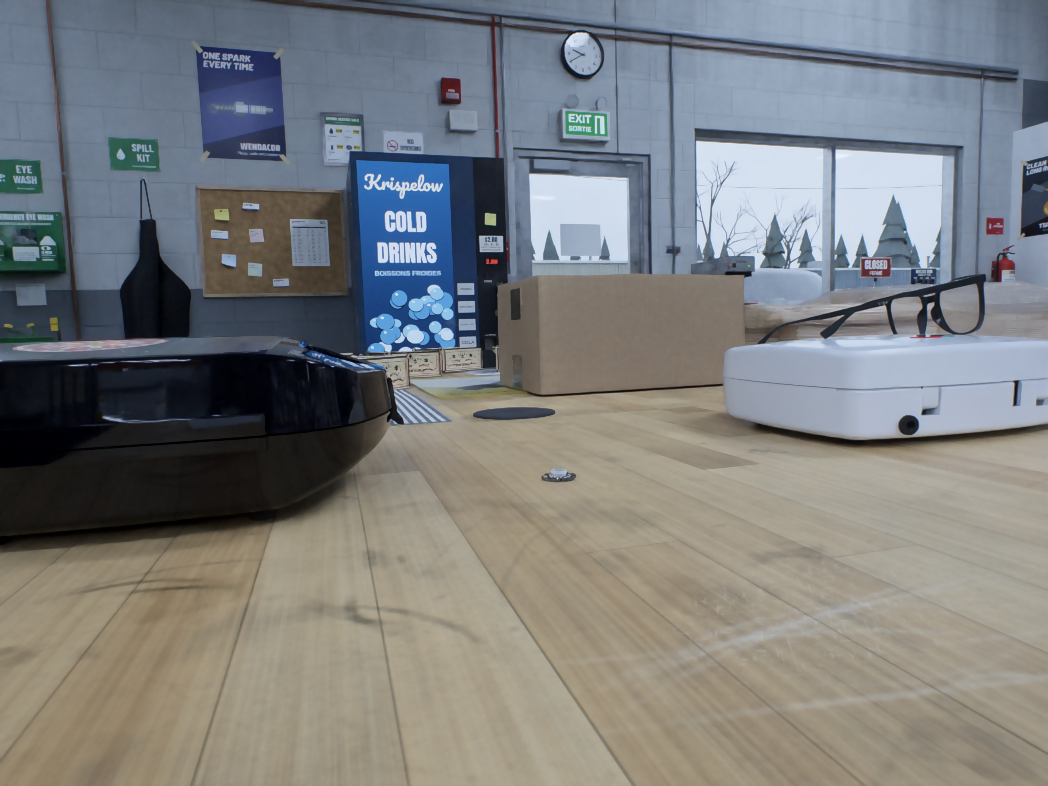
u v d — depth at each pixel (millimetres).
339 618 205
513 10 4232
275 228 3911
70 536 303
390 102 4057
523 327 928
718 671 166
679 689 159
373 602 216
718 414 653
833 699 152
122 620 208
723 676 164
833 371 457
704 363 949
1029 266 5448
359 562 255
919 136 5241
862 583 220
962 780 124
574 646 182
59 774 134
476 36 4177
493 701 156
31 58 3511
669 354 930
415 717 150
